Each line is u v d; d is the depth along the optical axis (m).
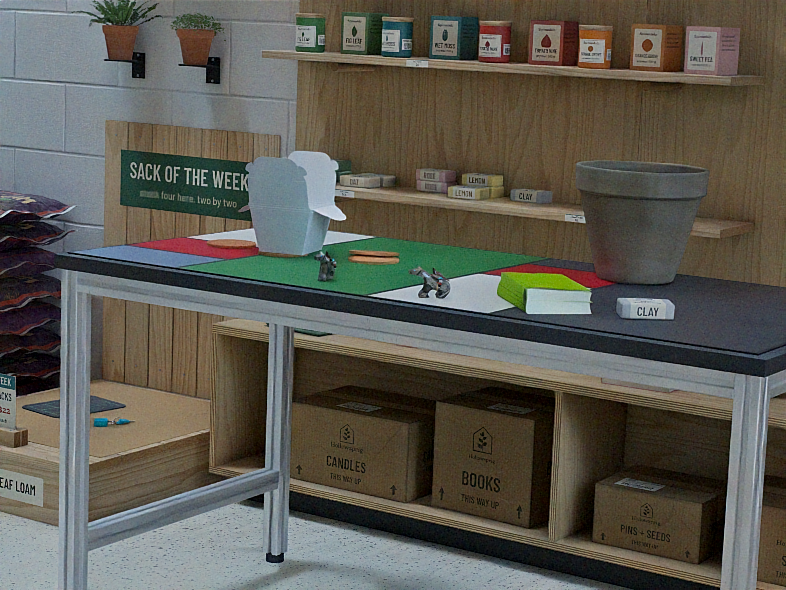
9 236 4.935
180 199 4.960
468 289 3.157
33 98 5.244
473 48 4.326
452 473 4.224
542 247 4.324
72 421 3.449
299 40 4.462
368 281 3.204
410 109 4.492
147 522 3.677
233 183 4.849
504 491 4.140
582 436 4.069
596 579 4.033
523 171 4.330
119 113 5.063
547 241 4.314
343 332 3.062
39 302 5.159
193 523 4.353
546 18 4.250
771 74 3.954
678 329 2.833
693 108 4.066
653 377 2.741
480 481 4.178
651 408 4.218
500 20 4.320
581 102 4.222
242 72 4.803
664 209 3.233
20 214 4.980
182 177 4.948
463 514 4.209
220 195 4.879
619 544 3.989
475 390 4.486
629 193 3.217
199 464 4.614
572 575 4.066
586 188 3.277
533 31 4.149
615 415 4.203
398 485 4.285
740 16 3.980
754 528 2.702
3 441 4.392
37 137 5.252
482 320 2.890
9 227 5.034
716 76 3.821
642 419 4.234
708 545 3.927
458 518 4.174
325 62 4.621
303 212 3.431
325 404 4.415
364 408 4.381
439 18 4.290
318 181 3.554
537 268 3.452
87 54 5.106
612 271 3.298
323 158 3.552
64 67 5.162
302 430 4.430
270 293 3.129
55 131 5.209
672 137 4.102
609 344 2.766
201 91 4.889
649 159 4.141
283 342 3.981
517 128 4.326
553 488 4.000
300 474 4.448
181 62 4.917
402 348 4.269
